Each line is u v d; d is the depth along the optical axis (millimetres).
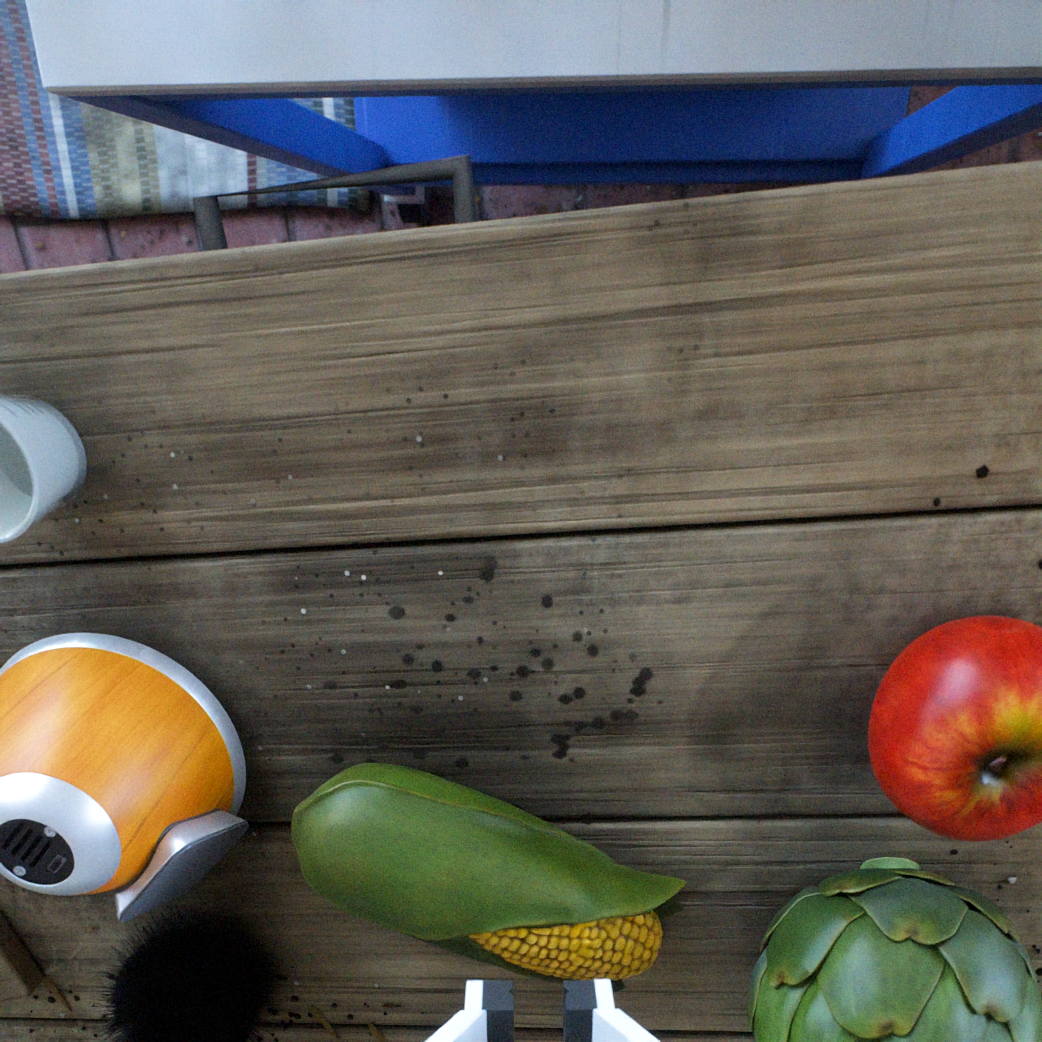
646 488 299
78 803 302
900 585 305
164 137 997
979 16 352
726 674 328
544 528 310
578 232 266
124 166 1015
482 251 271
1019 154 926
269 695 354
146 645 349
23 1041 471
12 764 302
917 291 263
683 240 264
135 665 331
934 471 287
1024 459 282
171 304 288
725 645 323
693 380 282
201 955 388
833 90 750
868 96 749
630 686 334
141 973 381
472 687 342
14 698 318
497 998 281
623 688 335
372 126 798
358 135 736
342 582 327
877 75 366
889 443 284
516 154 796
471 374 288
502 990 284
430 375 290
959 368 272
